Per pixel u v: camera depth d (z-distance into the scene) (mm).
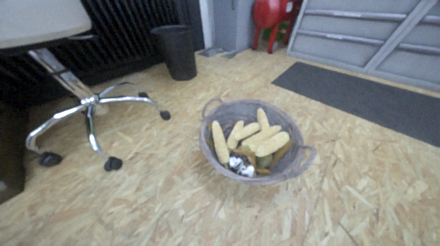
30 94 773
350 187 451
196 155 546
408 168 496
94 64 816
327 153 546
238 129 559
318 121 679
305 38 1195
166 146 580
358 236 361
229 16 1210
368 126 651
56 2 296
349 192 440
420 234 363
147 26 928
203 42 1492
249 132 528
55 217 400
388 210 403
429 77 854
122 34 876
